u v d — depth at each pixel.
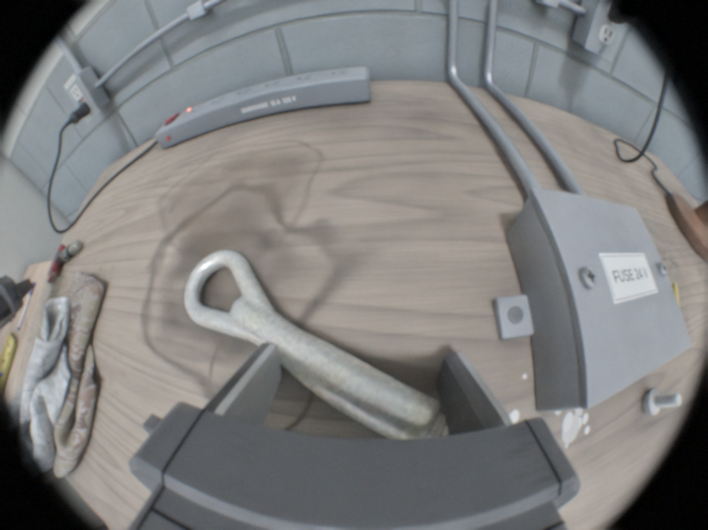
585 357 0.062
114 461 0.081
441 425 0.082
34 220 0.366
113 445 0.090
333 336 0.131
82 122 0.256
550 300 0.096
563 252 0.087
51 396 0.075
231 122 0.272
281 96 0.246
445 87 0.280
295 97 0.249
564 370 0.076
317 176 0.196
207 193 0.208
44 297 0.192
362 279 0.145
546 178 0.174
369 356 0.123
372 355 0.123
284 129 0.247
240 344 0.133
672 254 0.103
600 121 0.250
